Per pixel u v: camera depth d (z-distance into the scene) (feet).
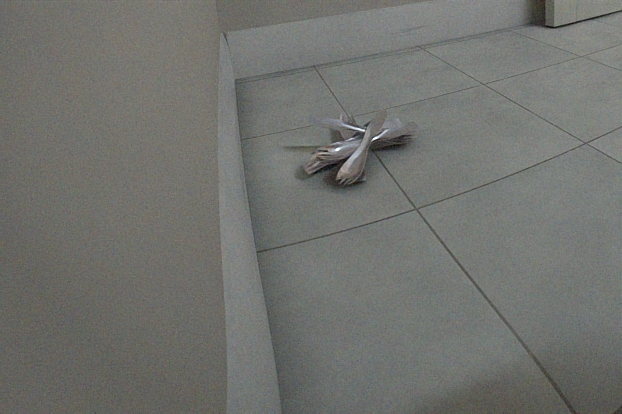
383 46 3.830
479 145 2.148
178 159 0.754
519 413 0.819
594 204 1.554
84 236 0.291
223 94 2.092
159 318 0.402
